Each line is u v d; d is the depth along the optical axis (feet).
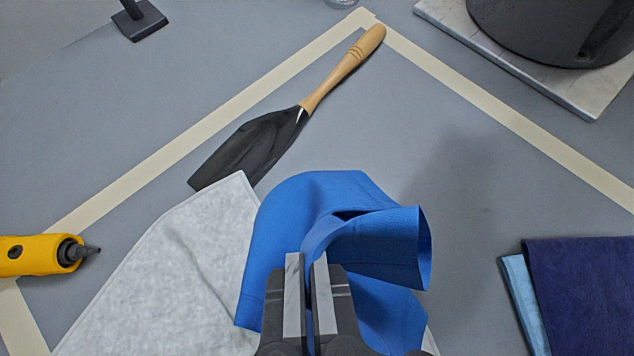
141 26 1.366
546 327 0.812
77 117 1.217
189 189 1.083
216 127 1.186
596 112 1.146
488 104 1.210
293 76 1.285
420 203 1.047
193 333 0.890
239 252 0.981
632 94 1.219
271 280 0.339
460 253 0.977
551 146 1.129
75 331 0.897
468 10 1.380
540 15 1.140
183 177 1.102
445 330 0.888
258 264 0.860
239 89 1.261
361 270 0.469
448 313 0.907
